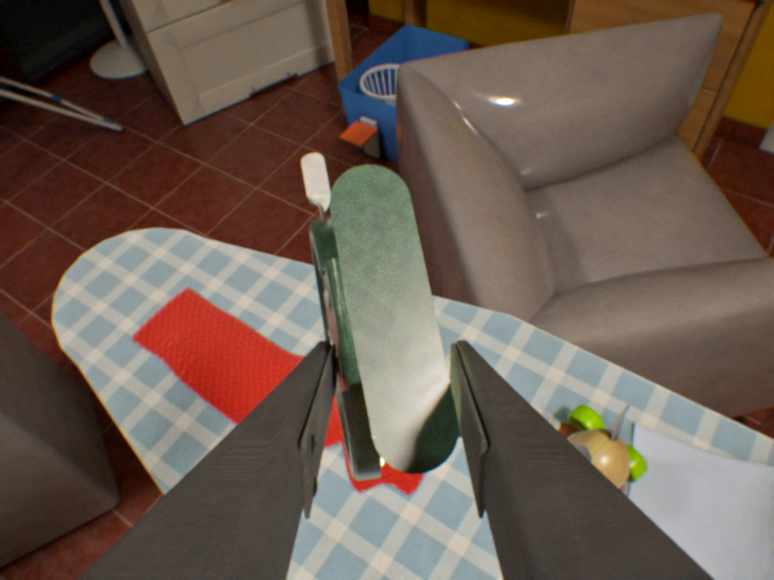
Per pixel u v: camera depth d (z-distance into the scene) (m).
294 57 2.329
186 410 0.555
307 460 0.102
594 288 0.838
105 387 0.577
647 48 1.154
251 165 2.094
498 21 2.197
